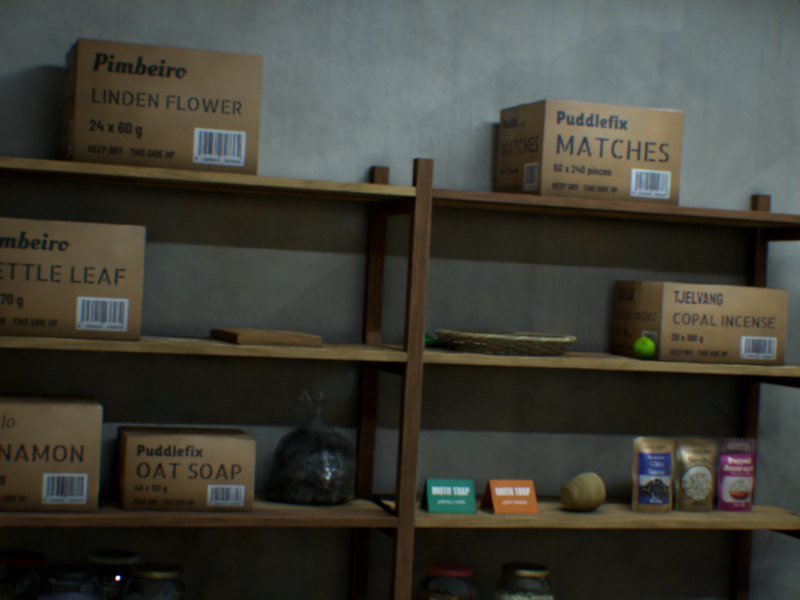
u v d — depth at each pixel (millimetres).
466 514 3812
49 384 3848
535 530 4240
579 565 4282
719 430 4396
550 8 4208
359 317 4076
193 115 3578
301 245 4025
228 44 3954
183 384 3945
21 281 3476
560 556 4264
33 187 3823
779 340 4057
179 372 3941
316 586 4063
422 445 4138
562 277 4242
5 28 3793
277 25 3989
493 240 4180
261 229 3993
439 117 4125
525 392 4220
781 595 4469
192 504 3634
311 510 3743
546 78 4211
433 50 4115
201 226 3947
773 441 4448
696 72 4342
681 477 4076
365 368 4039
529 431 4227
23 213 3818
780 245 4436
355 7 4049
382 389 4101
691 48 4335
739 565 4377
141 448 3599
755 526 3984
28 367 3832
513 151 4010
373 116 4071
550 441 4246
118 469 3744
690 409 4367
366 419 4044
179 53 3564
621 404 4305
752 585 4441
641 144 3913
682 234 4344
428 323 4133
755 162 4404
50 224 3491
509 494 3875
